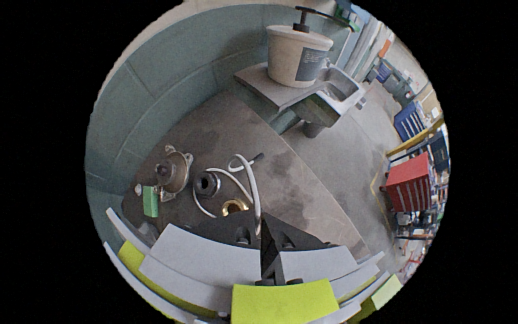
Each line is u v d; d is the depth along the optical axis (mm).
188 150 267
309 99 426
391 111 1741
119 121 111
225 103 309
